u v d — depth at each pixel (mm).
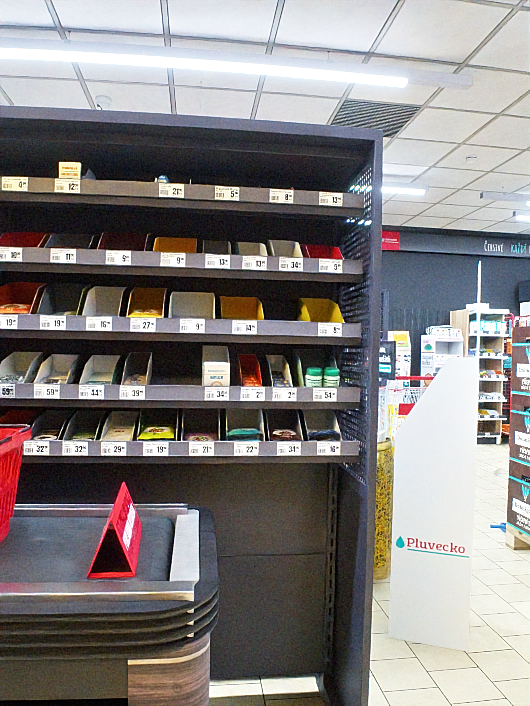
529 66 3221
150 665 892
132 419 1790
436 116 3999
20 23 2882
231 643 1856
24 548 1138
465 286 8077
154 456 1564
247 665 1864
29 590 896
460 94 3633
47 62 3307
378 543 2855
